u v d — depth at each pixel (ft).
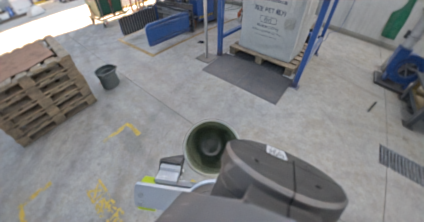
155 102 6.531
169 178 0.555
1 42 13.014
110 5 12.337
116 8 13.095
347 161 4.712
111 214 3.736
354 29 11.782
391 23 9.725
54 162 4.620
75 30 13.246
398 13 9.131
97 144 5.153
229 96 6.769
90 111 6.193
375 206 3.738
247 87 7.133
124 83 7.419
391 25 9.718
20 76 4.119
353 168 4.540
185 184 0.555
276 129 5.628
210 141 1.036
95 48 10.225
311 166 0.269
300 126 5.708
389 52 10.546
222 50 8.881
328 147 5.088
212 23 12.792
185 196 0.222
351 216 3.633
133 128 5.637
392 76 7.118
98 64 8.716
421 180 4.134
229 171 0.199
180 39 10.636
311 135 5.434
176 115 6.064
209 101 6.567
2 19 18.790
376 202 3.805
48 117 5.285
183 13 9.810
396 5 9.130
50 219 3.505
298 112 6.173
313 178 0.209
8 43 12.564
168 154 4.980
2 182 4.021
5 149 4.833
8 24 18.272
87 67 8.544
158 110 6.234
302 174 0.212
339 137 5.348
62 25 14.801
